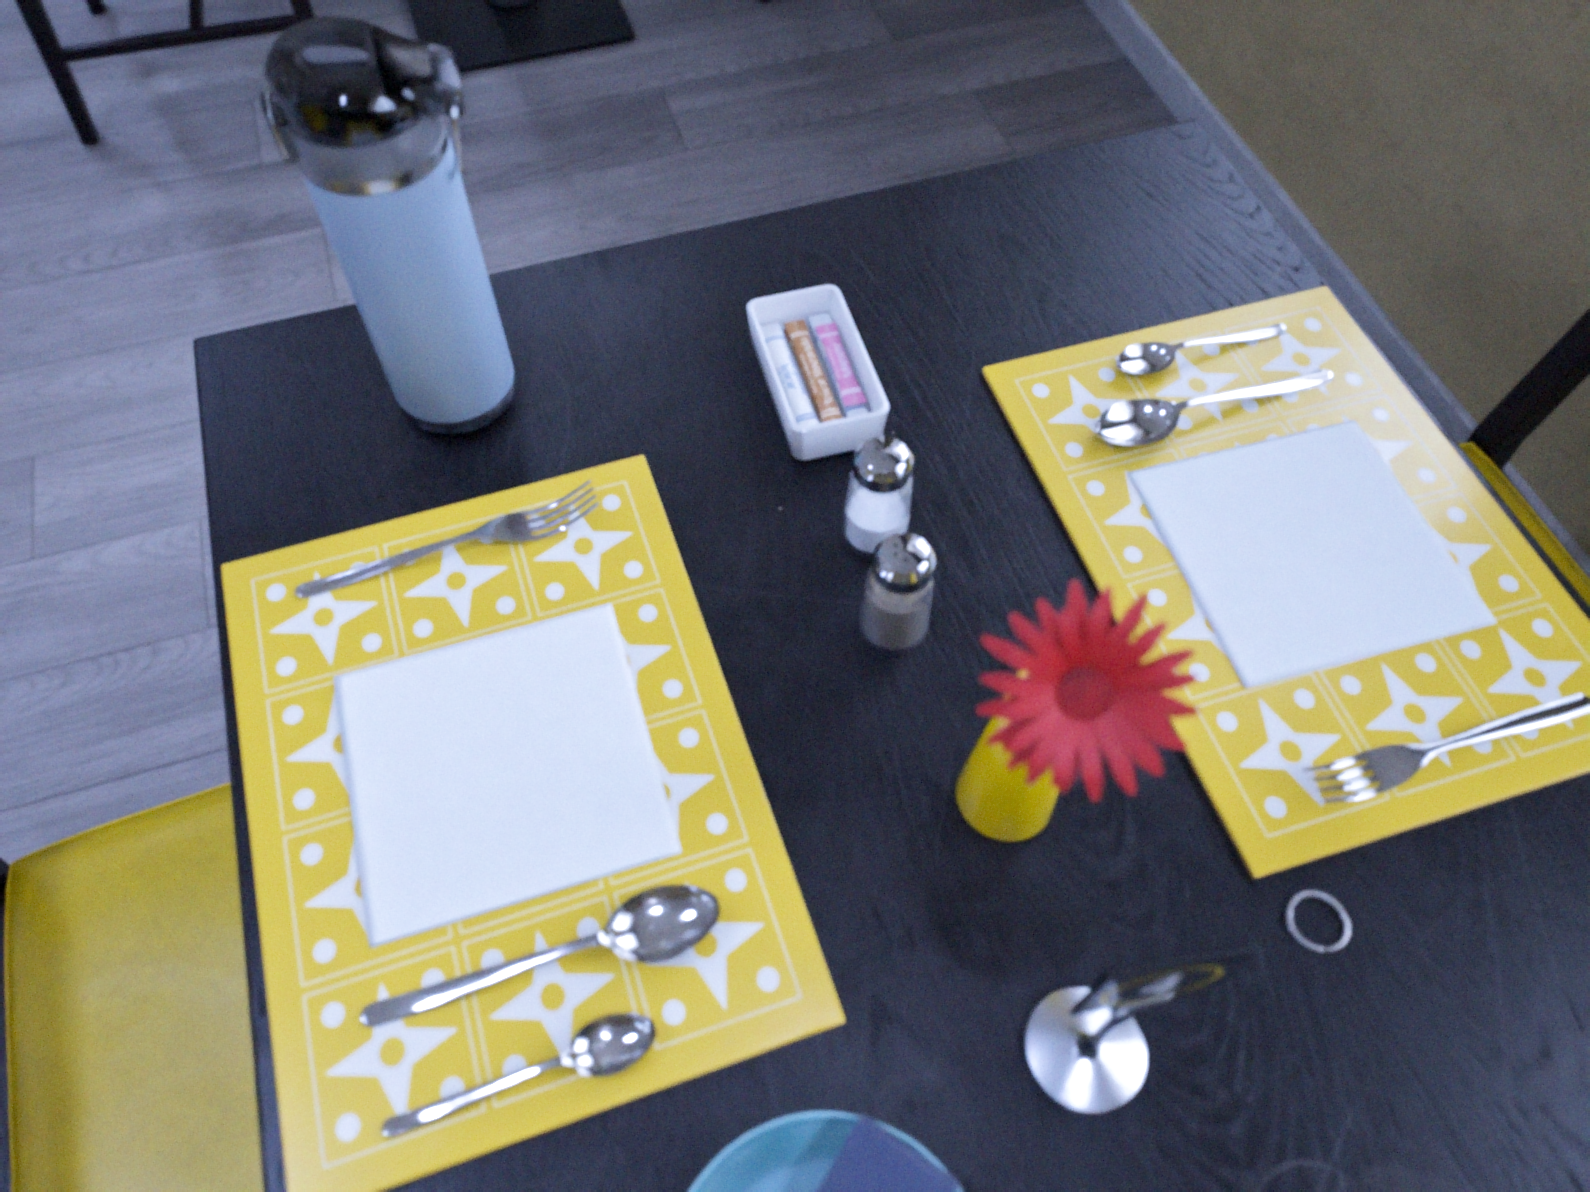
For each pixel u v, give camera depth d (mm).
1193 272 866
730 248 878
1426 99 1609
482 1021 579
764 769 656
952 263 870
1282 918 612
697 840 628
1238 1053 577
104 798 1443
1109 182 918
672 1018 580
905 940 606
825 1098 566
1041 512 750
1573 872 626
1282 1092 568
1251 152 1984
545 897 612
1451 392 1703
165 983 875
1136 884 622
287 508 750
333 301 1893
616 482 755
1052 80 2204
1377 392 798
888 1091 567
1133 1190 545
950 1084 569
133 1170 808
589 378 809
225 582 714
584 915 607
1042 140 2112
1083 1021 577
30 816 1430
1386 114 1684
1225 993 592
